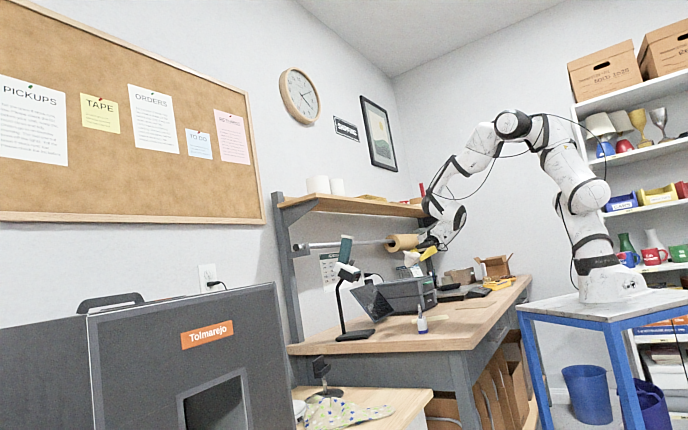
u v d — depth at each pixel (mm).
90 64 1094
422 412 1157
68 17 1062
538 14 2739
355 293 1602
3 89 904
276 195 1610
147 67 1253
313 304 1752
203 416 1054
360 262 2203
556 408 2536
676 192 2130
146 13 1311
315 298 1775
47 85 987
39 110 959
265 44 1862
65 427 601
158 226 1182
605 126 2274
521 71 2789
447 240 1484
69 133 1008
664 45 2036
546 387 2577
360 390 1281
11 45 938
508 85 2834
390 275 2502
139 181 1146
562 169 1197
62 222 957
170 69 1330
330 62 2415
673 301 1002
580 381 2262
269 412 830
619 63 2137
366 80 2857
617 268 1148
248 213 1504
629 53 2112
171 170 1248
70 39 1061
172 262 1197
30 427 670
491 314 1445
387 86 3222
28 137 926
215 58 1549
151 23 1320
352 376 1397
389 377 1319
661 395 1891
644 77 2327
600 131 2278
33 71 967
